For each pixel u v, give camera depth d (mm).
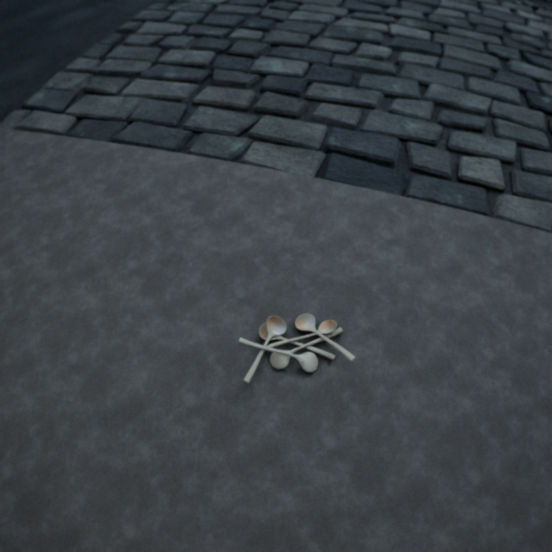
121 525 788
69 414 927
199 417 928
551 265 1160
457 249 1197
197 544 771
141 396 956
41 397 950
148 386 971
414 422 911
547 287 1114
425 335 1038
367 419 919
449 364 990
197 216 1284
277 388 967
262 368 996
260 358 983
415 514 795
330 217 1274
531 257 1178
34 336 1047
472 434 888
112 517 797
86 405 941
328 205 1303
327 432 905
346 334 1045
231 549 766
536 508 782
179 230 1252
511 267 1157
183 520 798
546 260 1171
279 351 988
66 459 865
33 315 1085
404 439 889
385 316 1073
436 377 972
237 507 814
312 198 1322
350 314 1078
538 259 1173
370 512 803
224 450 884
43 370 991
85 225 1274
